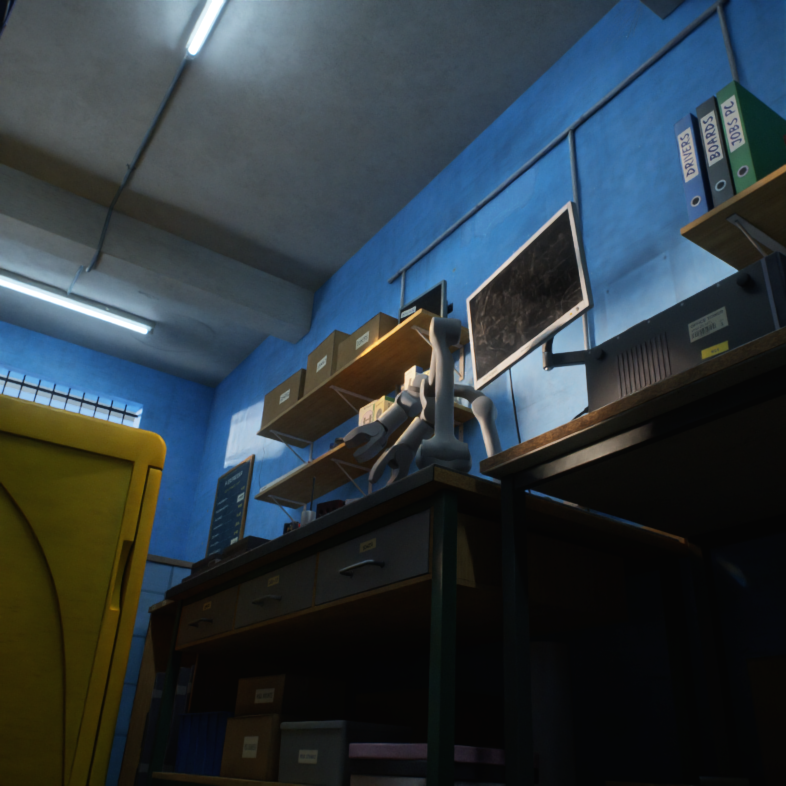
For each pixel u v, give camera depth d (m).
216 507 4.882
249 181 3.733
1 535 2.321
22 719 2.182
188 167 3.667
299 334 4.482
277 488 3.584
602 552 1.735
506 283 2.078
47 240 3.788
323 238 4.104
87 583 2.397
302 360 4.407
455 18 2.875
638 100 2.516
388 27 2.924
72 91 3.285
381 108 3.282
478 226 3.156
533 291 1.952
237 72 3.150
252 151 3.550
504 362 2.024
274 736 1.847
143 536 2.535
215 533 4.749
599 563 1.715
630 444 1.244
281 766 1.764
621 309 2.290
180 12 2.912
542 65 3.043
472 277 3.076
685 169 1.796
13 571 2.305
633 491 1.532
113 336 5.172
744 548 1.721
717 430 1.254
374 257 3.970
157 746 2.408
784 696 1.226
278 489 3.596
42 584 2.338
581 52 2.891
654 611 1.874
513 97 3.193
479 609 1.667
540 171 2.886
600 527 1.671
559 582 1.621
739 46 2.200
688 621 1.786
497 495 1.524
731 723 1.581
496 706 2.085
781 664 1.245
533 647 1.832
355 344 3.212
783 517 1.601
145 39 3.029
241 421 5.016
